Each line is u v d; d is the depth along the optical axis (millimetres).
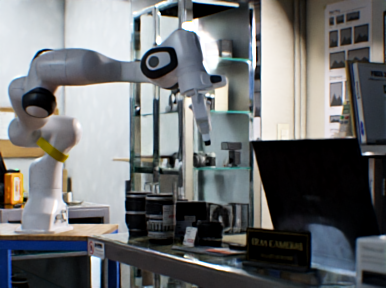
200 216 1950
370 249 1114
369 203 1245
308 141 1358
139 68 2198
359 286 1134
